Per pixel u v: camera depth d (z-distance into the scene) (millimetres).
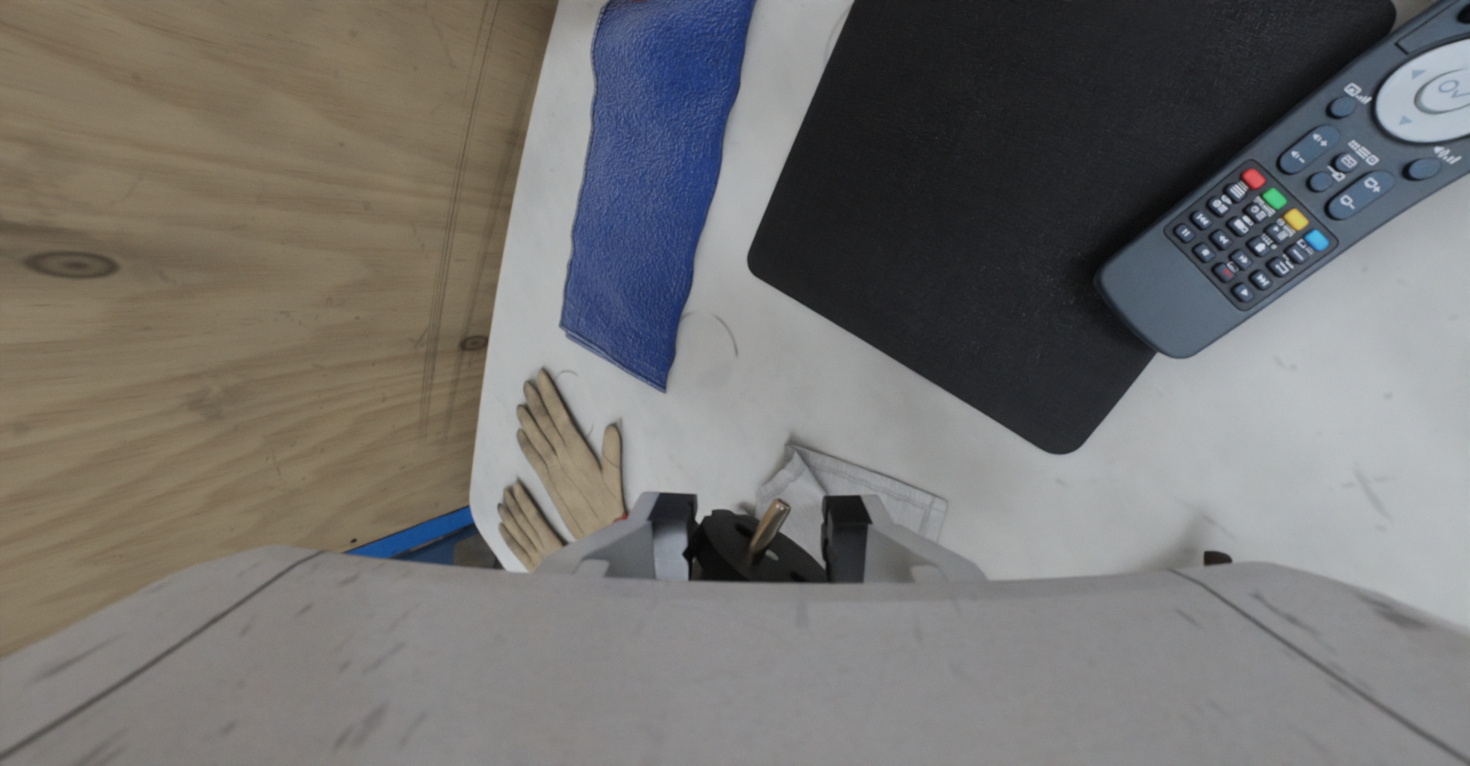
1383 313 130
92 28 193
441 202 407
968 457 225
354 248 366
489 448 534
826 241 249
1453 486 125
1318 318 142
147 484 309
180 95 227
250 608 50
